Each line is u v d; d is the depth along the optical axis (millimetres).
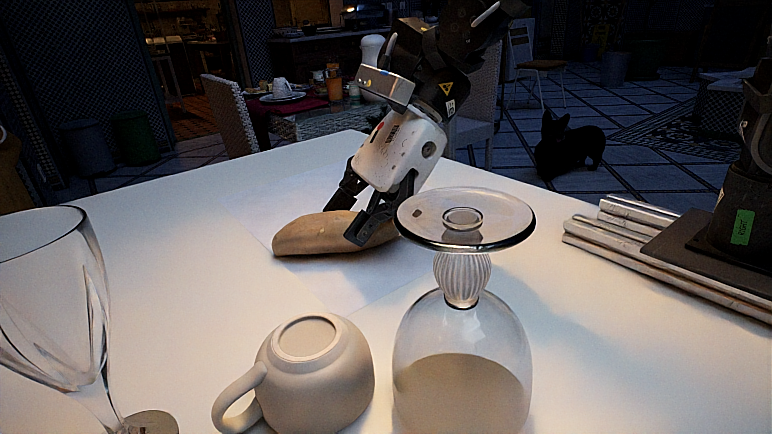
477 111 2352
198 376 352
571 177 2630
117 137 3446
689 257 395
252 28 3997
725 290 379
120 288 483
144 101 3634
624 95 4639
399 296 432
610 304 396
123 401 334
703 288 390
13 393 349
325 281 466
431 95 465
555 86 5396
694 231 437
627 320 375
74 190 3104
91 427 313
